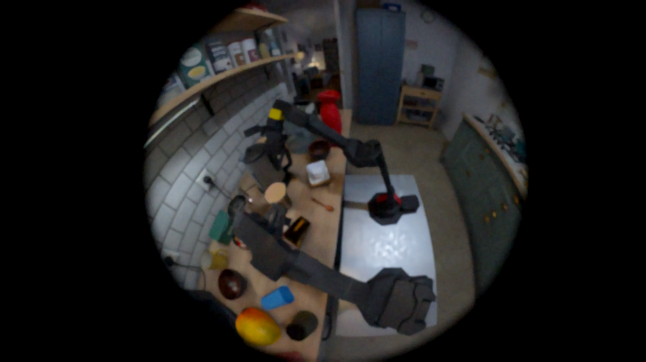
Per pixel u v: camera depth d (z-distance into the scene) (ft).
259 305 0.898
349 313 1.224
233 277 1.032
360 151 1.338
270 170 1.610
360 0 2.697
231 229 1.445
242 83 1.826
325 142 2.231
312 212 1.650
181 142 0.976
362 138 7.314
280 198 1.424
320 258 1.276
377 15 3.084
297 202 1.763
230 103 1.696
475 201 3.020
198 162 1.281
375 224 2.076
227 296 0.791
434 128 7.406
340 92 13.492
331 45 15.757
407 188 2.439
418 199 2.073
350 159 1.255
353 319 1.155
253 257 0.520
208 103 1.259
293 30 9.859
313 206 1.704
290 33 9.557
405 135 7.238
